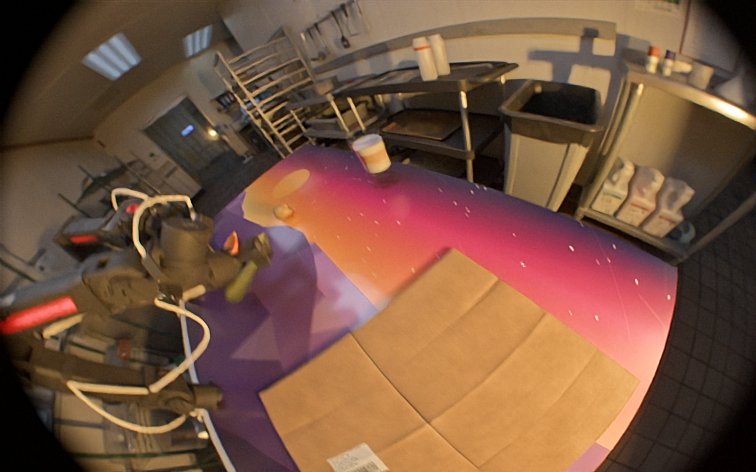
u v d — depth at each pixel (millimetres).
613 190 601
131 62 940
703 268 441
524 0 386
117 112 1580
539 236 299
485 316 251
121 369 124
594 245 254
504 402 173
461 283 292
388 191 481
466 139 756
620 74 390
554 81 603
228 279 264
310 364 271
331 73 1463
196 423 540
